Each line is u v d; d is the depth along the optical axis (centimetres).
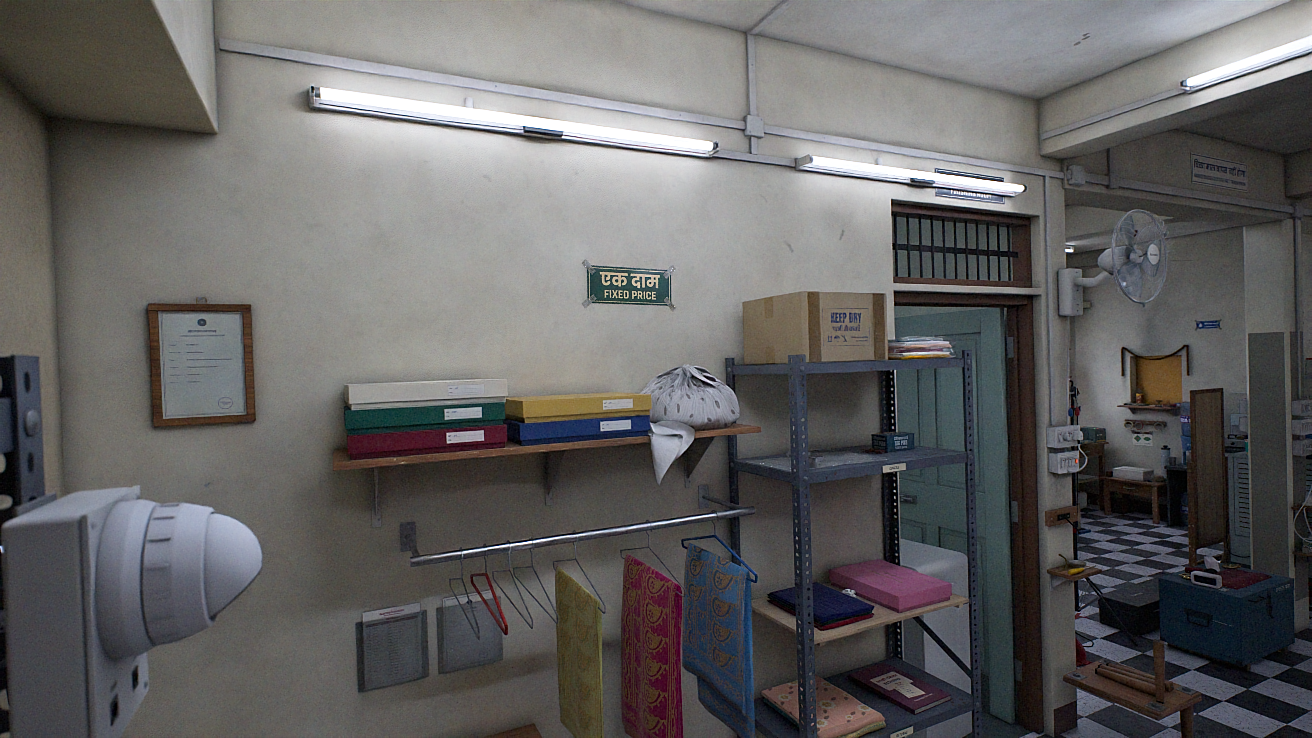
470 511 191.3
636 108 213.7
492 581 194.0
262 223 168.6
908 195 268.8
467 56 191.3
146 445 157.8
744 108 233.7
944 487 348.4
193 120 155.2
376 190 180.5
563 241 204.0
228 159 165.4
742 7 217.7
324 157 174.9
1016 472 316.7
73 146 152.0
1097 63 268.9
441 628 187.6
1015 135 298.3
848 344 207.1
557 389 203.0
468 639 190.3
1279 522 415.5
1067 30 240.5
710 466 227.0
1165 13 230.7
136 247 157.1
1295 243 411.1
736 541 226.3
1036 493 311.0
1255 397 424.1
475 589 178.9
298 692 171.8
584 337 206.9
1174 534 639.3
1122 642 406.7
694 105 224.7
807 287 245.8
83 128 152.8
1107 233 514.2
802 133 243.4
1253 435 425.7
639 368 215.3
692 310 224.1
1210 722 316.8
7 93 131.5
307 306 173.0
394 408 155.3
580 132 199.7
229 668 165.1
